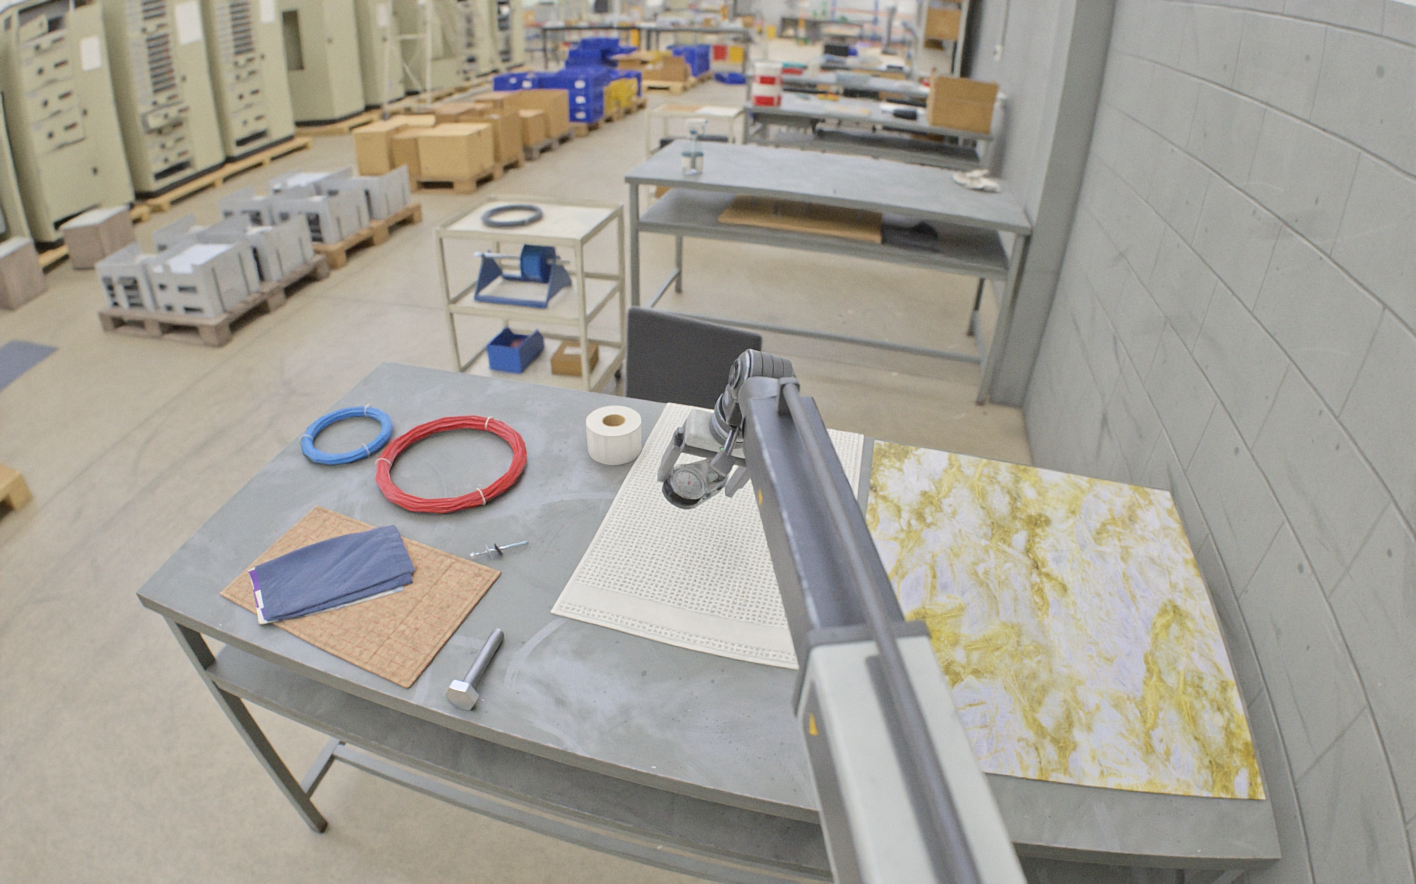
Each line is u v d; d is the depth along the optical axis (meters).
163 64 5.370
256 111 6.784
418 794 1.630
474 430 1.412
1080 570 1.127
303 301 3.958
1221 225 1.364
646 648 0.996
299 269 4.000
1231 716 0.873
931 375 3.387
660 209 3.230
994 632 1.022
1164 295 1.680
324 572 1.057
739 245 4.719
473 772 1.028
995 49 5.114
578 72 7.485
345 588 1.033
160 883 1.313
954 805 0.382
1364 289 0.835
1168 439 1.566
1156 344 1.708
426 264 4.393
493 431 1.389
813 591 0.571
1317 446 0.948
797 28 20.620
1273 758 0.894
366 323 3.706
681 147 3.446
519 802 1.038
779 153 3.409
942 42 8.583
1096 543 1.181
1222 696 0.903
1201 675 0.938
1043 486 1.311
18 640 1.819
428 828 1.558
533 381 2.941
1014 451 2.898
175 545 2.271
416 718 1.098
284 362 3.357
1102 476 1.996
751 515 1.228
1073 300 2.541
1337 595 0.832
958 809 0.382
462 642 0.987
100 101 4.809
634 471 1.316
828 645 0.516
